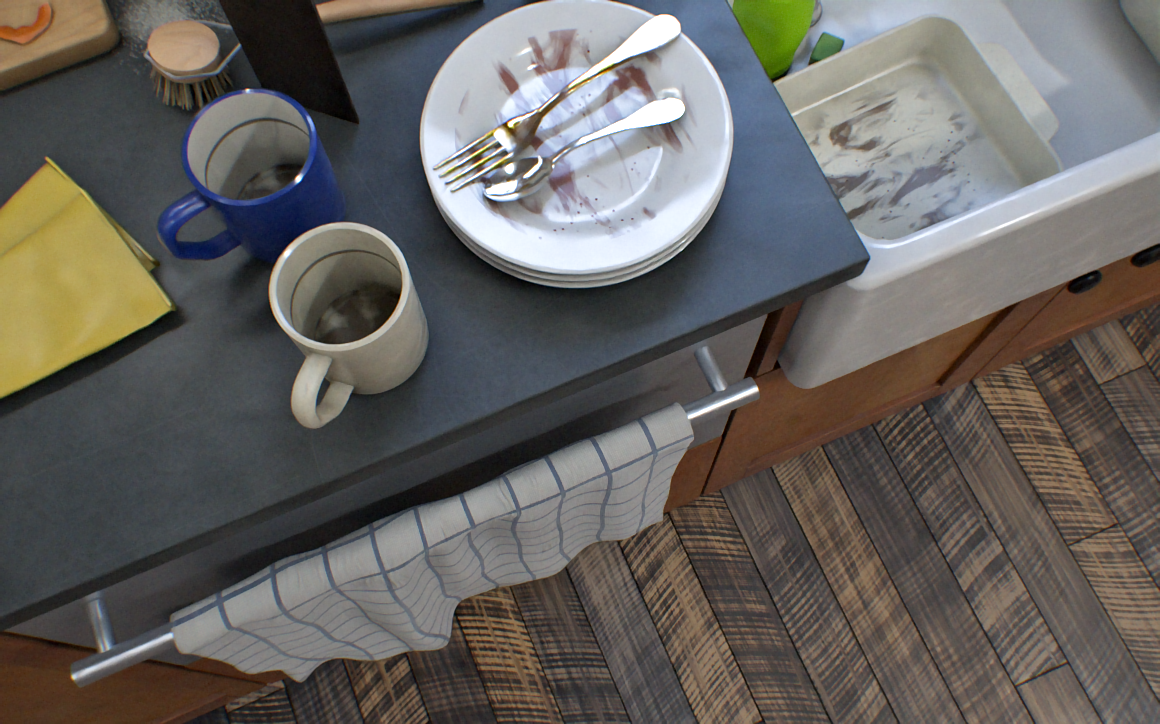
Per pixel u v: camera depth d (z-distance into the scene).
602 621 1.588
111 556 0.709
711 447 1.254
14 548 0.711
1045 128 1.019
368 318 0.752
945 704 1.548
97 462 0.728
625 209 0.751
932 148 1.072
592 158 0.765
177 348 0.753
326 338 0.747
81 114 0.812
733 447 1.306
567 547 1.102
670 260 0.771
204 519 0.715
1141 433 1.670
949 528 1.627
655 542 1.624
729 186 0.789
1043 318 1.369
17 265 0.757
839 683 1.558
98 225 0.766
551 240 0.734
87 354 0.739
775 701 1.551
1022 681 1.558
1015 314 1.278
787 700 1.551
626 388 0.903
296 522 0.861
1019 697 1.551
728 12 0.836
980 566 1.609
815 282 0.767
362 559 0.827
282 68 0.770
